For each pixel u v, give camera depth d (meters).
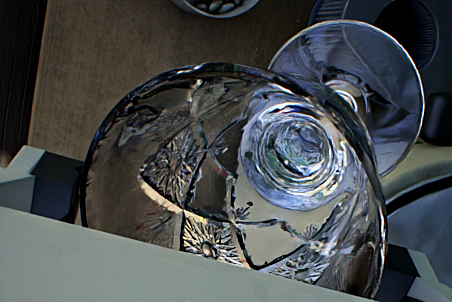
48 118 0.474
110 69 0.475
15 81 0.950
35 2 0.922
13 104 0.960
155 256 0.104
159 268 0.102
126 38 0.471
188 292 0.099
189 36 0.484
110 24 0.465
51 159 0.144
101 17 0.462
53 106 0.472
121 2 0.462
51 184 0.136
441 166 0.351
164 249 0.109
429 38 0.486
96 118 0.484
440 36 0.471
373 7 0.450
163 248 0.109
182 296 0.098
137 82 0.484
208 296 0.100
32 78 0.956
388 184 0.345
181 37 0.482
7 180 0.128
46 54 0.459
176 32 0.480
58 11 0.452
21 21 0.925
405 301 0.124
